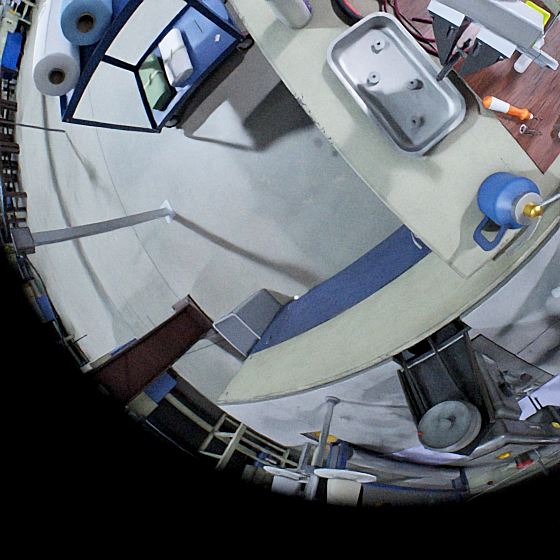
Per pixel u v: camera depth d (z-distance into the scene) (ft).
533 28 0.565
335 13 1.515
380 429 0.782
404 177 1.331
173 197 3.857
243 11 1.516
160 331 2.021
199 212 3.839
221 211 3.880
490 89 1.426
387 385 0.975
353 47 1.458
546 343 1.027
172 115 3.723
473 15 0.631
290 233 3.870
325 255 3.807
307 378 1.069
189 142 4.128
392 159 1.349
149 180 3.885
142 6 4.791
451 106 1.392
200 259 3.600
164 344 1.810
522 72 1.452
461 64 1.453
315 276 3.703
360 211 4.000
